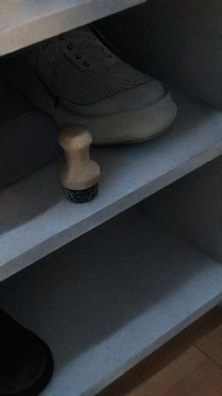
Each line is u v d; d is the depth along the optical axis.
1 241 0.591
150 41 0.805
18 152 0.635
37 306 0.857
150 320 0.826
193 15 0.726
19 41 0.473
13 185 0.661
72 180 0.606
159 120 0.677
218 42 0.714
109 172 0.669
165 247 0.936
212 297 0.851
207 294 0.856
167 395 0.833
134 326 0.819
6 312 0.852
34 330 0.824
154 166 0.672
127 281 0.885
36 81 0.760
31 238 0.592
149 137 0.681
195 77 0.769
